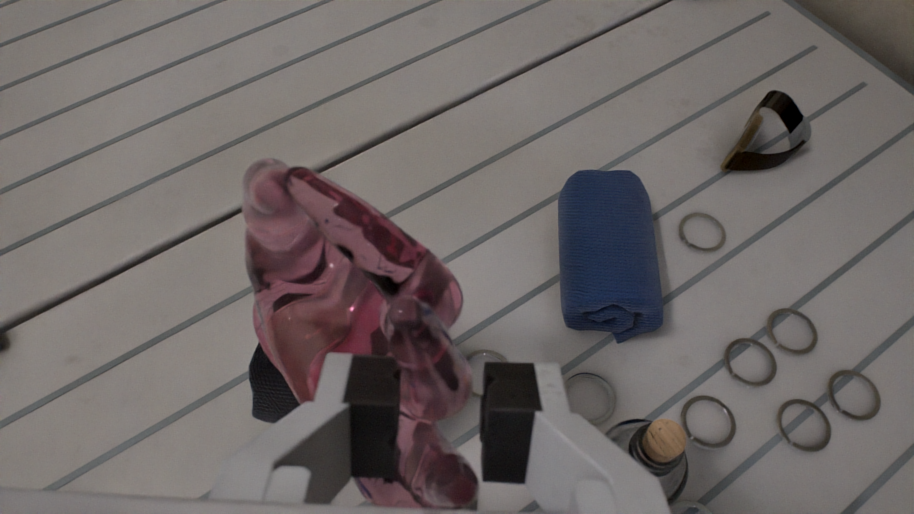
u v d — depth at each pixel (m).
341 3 0.546
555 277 0.415
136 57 0.509
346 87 0.496
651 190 0.452
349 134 0.473
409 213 0.438
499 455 0.126
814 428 0.368
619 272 0.354
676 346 0.393
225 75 0.501
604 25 0.540
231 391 0.373
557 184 0.453
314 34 0.526
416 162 0.460
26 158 0.456
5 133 0.467
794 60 0.522
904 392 0.380
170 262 0.415
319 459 0.116
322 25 0.532
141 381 0.375
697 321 0.401
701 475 0.354
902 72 0.527
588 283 0.354
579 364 0.386
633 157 0.467
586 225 0.372
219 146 0.465
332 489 0.123
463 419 0.367
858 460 0.359
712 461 0.358
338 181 0.451
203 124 0.475
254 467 0.103
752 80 0.509
